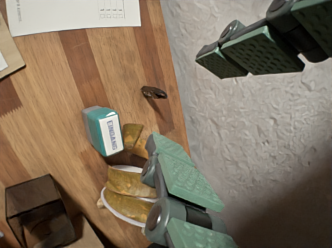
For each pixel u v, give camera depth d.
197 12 0.328
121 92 0.332
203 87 0.412
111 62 0.306
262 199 0.426
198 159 0.557
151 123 0.393
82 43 0.266
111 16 0.282
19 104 0.229
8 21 0.191
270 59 0.071
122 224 0.406
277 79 0.281
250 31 0.069
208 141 0.486
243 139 0.395
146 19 0.326
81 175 0.317
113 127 0.255
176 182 0.067
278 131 0.320
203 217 0.062
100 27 0.277
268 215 0.433
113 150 0.263
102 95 0.310
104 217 0.369
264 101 0.317
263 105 0.322
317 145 0.271
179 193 0.065
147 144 0.125
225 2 0.281
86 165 0.320
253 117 0.350
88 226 0.298
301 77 0.250
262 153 0.370
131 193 0.256
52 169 0.280
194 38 0.364
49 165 0.276
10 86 0.216
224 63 0.102
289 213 0.376
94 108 0.289
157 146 0.105
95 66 0.290
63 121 0.277
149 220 0.062
